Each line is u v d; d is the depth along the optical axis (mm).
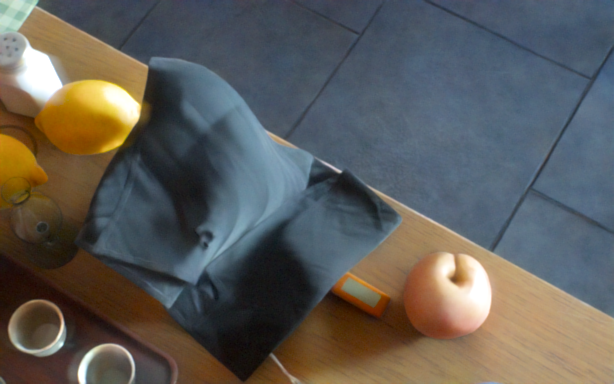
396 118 2040
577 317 954
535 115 2030
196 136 942
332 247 972
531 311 958
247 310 964
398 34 2127
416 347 947
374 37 2126
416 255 987
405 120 2037
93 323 961
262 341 943
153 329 965
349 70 2093
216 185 932
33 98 1028
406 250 990
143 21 2173
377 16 2149
